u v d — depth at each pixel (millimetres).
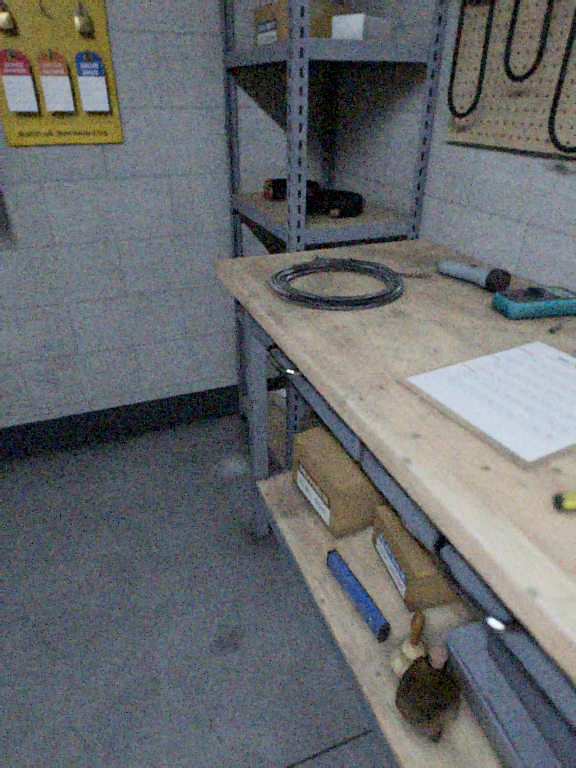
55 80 1479
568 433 624
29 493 1851
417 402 694
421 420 656
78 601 1460
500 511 514
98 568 1561
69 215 1696
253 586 1507
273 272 1191
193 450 2076
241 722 1182
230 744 1142
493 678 1021
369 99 1612
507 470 570
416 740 927
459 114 1173
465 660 1053
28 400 1934
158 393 2122
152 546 1638
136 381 2061
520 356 806
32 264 1723
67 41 1476
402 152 1502
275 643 1351
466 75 1194
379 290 1085
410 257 1303
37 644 1346
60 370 1926
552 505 522
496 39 1097
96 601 1460
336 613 1152
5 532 1687
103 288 1845
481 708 922
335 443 1424
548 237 1084
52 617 1415
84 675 1275
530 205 1113
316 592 1200
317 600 1182
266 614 1426
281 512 1428
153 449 2081
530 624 436
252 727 1173
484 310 988
